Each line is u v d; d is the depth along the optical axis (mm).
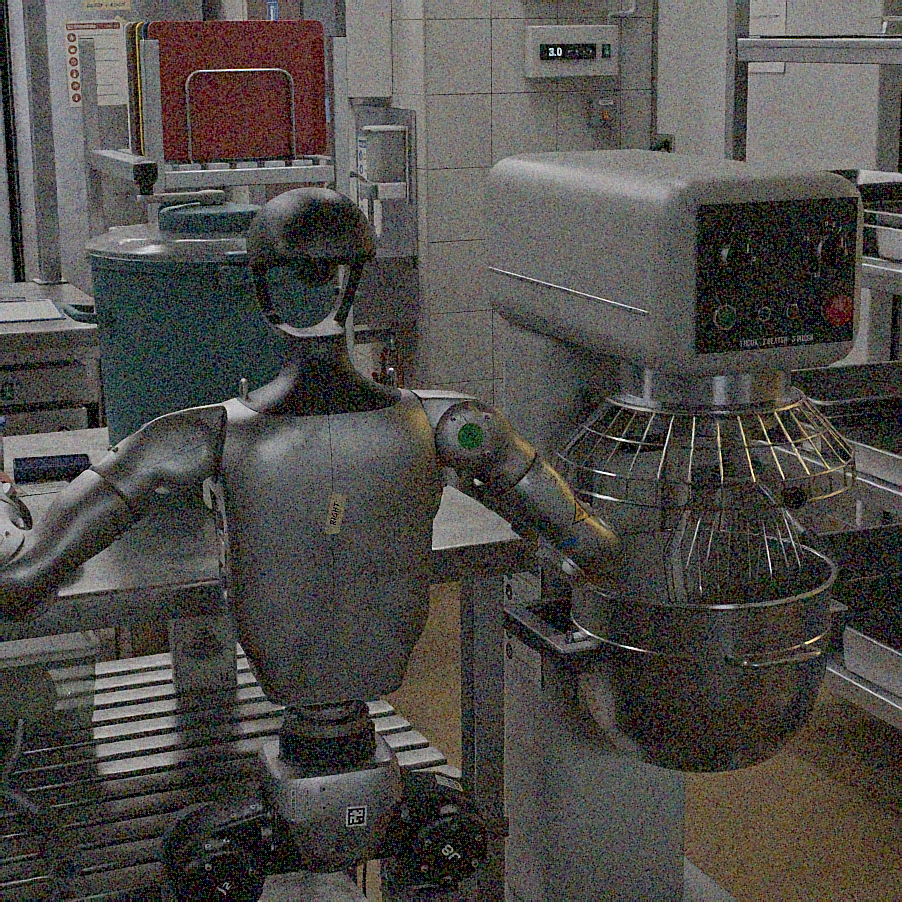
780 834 3371
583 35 5002
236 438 1660
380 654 1739
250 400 1687
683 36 4825
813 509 4466
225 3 6607
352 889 2742
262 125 4081
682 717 2299
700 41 4747
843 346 2244
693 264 2136
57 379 3906
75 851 2005
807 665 2327
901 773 3639
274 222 1647
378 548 1708
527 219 2475
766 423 2303
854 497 3409
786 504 2187
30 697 2443
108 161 4312
